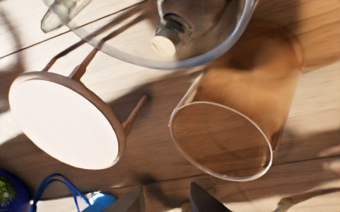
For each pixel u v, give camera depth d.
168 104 0.577
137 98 0.588
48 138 0.571
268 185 0.596
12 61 0.627
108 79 0.587
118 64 0.568
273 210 0.618
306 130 0.529
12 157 0.749
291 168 0.568
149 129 0.612
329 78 0.484
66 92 0.516
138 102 0.592
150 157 0.641
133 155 0.651
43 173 0.745
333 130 0.517
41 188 0.695
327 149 0.534
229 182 0.617
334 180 0.556
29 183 0.774
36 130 0.570
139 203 0.231
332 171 0.549
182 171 0.635
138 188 0.242
